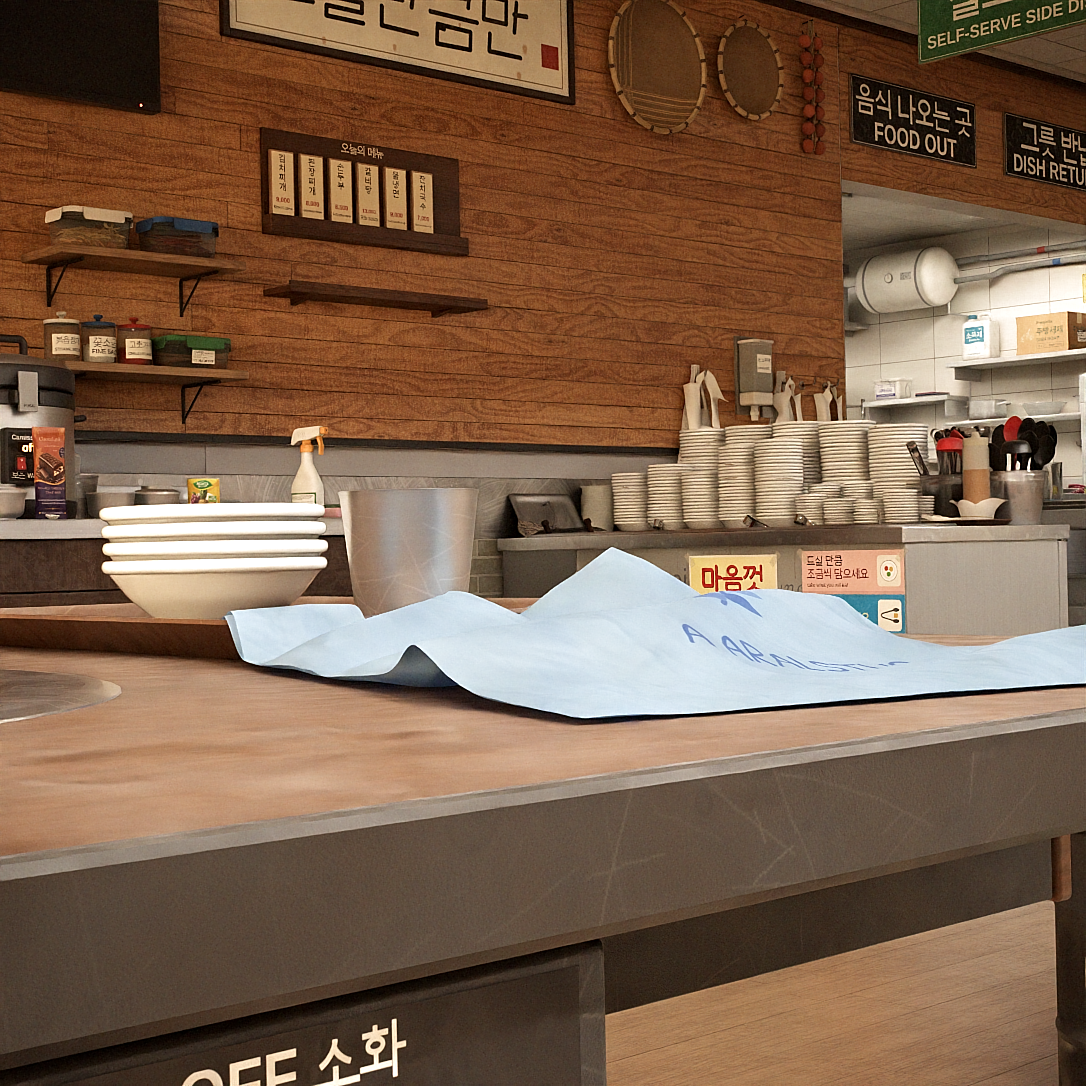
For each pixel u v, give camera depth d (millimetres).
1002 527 4805
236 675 704
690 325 6213
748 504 5399
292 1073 325
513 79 5678
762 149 6479
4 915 281
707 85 6290
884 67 7017
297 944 317
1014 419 5020
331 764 400
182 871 302
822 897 729
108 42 4643
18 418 3998
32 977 284
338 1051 332
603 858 366
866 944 747
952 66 7315
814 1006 3070
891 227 10866
